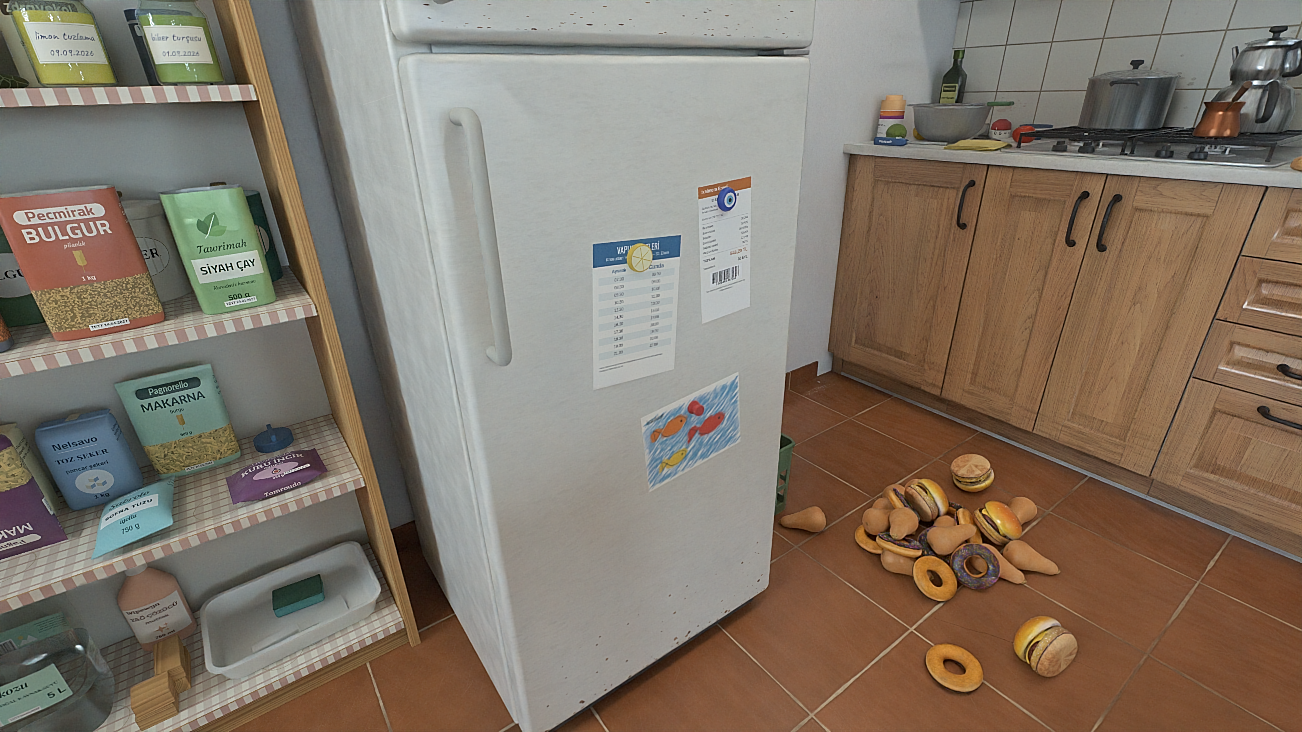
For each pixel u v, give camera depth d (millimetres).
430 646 1300
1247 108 1509
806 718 1131
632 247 810
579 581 973
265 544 1346
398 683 1220
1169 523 1598
